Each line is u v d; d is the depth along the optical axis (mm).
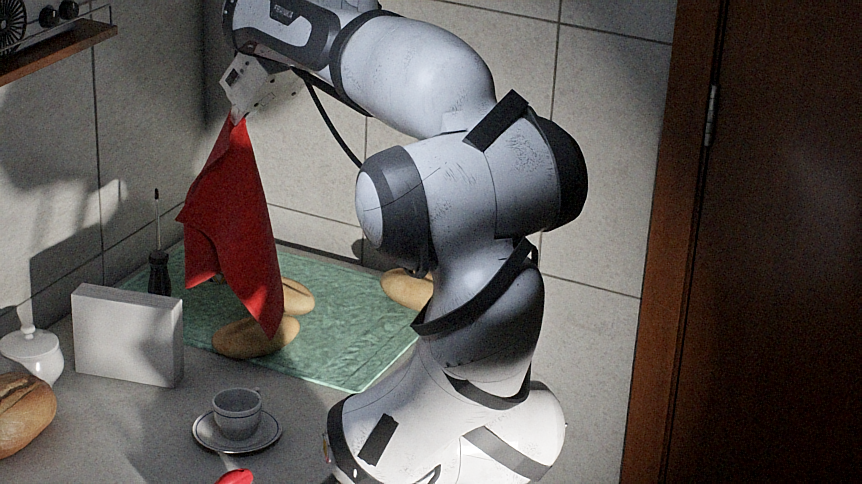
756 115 2166
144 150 2446
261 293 2053
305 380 2205
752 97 2159
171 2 2421
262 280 2047
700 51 2153
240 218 2020
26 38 1952
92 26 2101
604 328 2401
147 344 2147
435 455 1580
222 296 2408
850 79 2090
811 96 2122
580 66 2254
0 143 2128
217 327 2321
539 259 2408
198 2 2490
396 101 1465
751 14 2116
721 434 2382
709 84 2167
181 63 2485
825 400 2284
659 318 2338
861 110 2099
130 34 2342
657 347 2358
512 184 1414
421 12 2335
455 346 1449
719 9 2121
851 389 2259
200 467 2002
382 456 1584
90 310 2146
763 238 2231
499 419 1622
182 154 2549
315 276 2482
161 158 2495
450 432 1546
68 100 2243
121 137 2382
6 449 1979
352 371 2225
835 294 2215
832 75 2099
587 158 2305
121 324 2144
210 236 2062
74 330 2166
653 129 2241
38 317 2296
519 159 1422
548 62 2275
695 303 2317
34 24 2001
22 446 1999
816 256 2206
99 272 2412
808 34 2092
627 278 2351
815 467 2332
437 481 1622
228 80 1917
